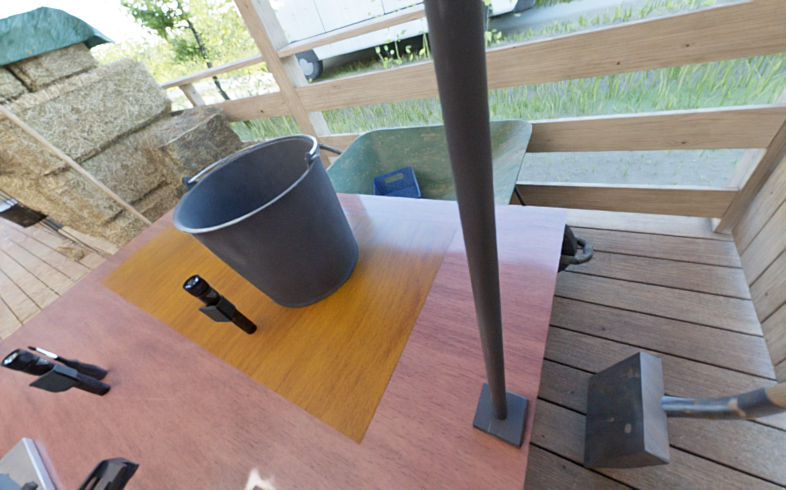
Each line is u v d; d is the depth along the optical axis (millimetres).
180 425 531
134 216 2038
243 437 482
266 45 1521
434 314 537
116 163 1930
